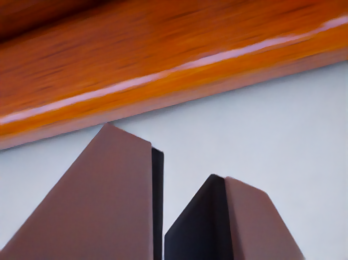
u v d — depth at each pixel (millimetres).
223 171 160
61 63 169
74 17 172
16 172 199
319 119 149
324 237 142
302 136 151
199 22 148
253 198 66
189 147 167
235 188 66
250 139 158
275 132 155
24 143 187
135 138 63
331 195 144
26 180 196
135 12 159
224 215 61
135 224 51
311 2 134
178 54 149
